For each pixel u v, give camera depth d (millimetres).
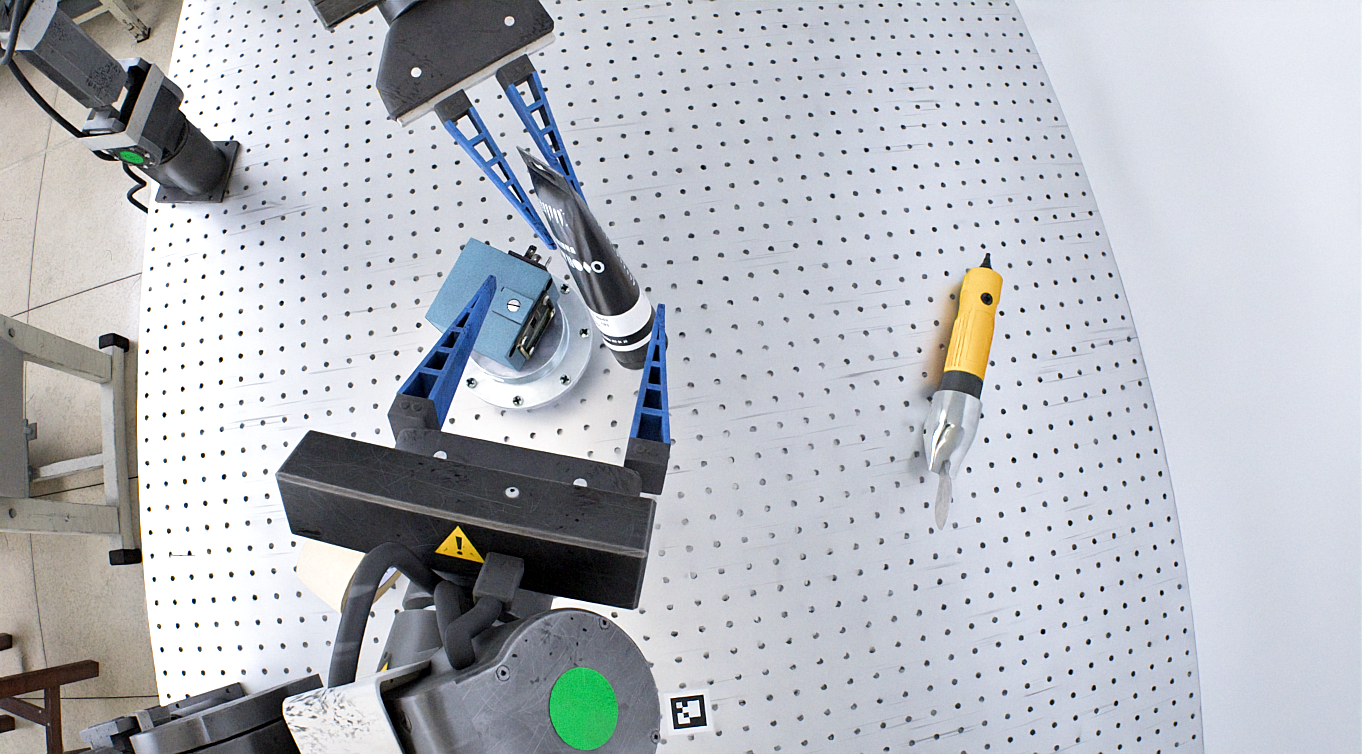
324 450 223
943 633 614
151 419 656
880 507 641
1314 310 432
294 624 612
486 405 661
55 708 1111
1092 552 629
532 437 667
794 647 613
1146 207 629
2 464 892
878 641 613
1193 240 568
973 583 624
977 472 648
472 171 716
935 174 718
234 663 602
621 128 727
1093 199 715
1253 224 486
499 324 535
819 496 654
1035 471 648
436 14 362
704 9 763
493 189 711
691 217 704
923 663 608
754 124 728
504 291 540
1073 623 613
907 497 643
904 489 644
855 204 708
